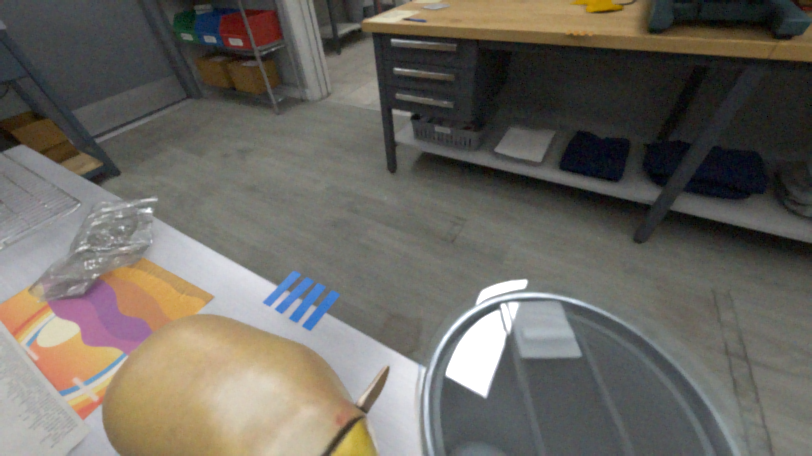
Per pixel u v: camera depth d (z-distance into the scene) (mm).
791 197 1175
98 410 279
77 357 317
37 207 486
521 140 1619
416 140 1785
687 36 907
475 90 1354
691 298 1180
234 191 1897
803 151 1431
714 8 921
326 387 149
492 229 1513
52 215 467
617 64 1576
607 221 1497
